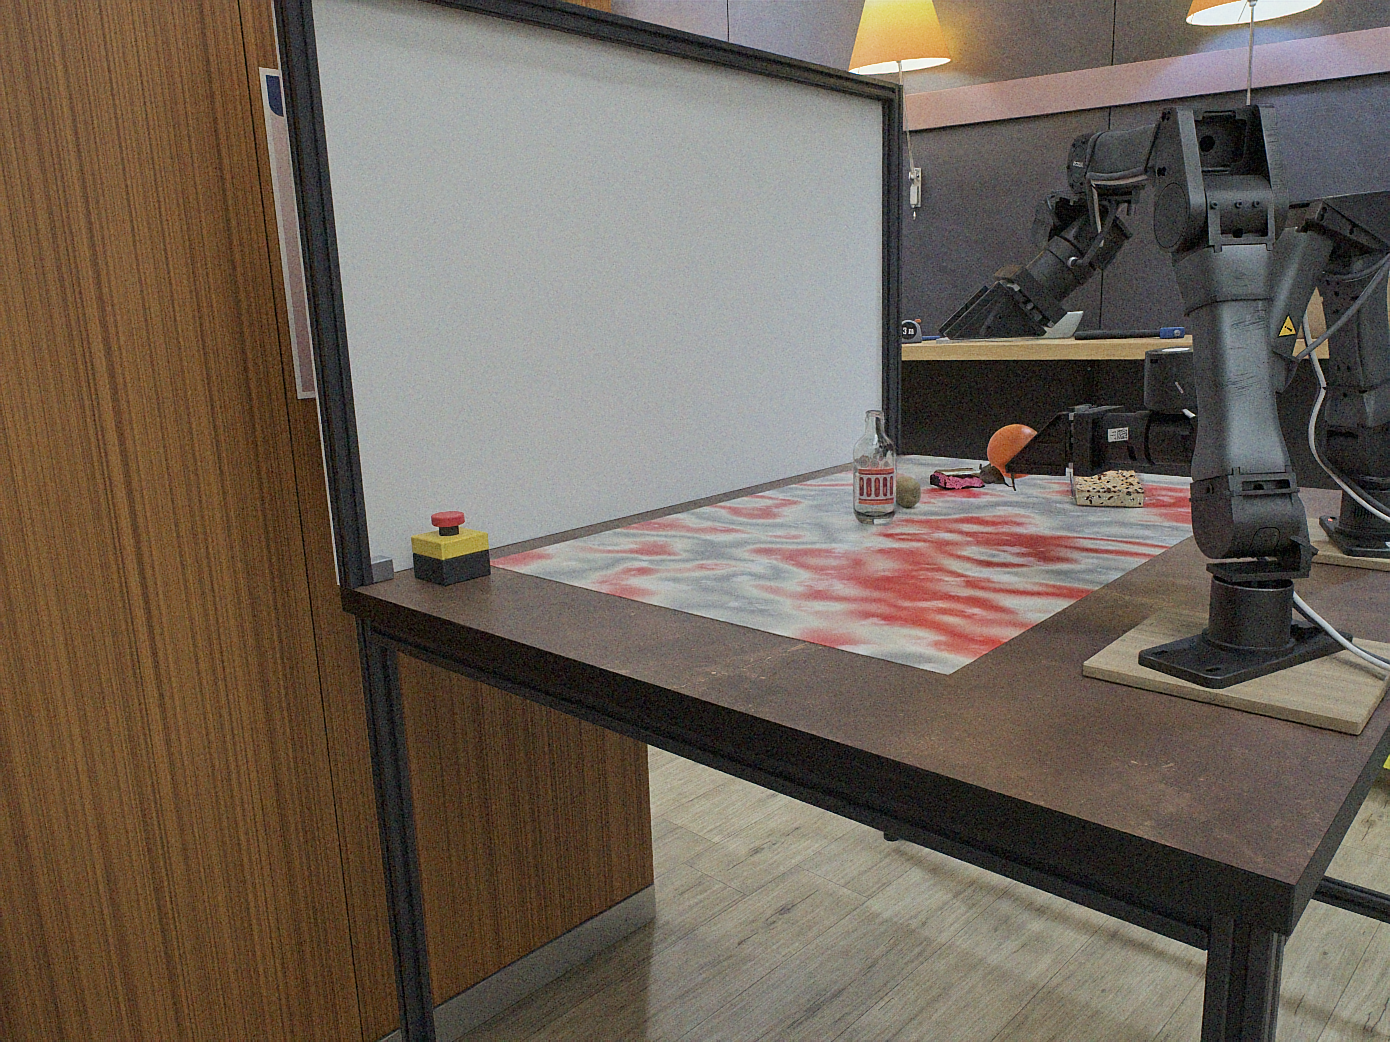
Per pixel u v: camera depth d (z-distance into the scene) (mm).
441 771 1615
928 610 1055
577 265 1458
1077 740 739
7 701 1178
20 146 1121
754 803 2456
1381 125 2417
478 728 1655
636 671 912
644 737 916
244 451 1335
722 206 1668
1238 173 878
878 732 765
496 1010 1750
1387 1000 1706
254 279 1317
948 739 748
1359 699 762
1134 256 2744
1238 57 2520
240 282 1305
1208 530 861
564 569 1275
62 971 1255
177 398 1268
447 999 1682
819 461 1952
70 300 1173
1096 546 1292
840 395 1978
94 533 1221
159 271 1236
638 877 1967
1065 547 1293
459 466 1349
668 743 895
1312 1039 1624
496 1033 1705
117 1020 1309
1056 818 641
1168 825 617
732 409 1746
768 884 2112
